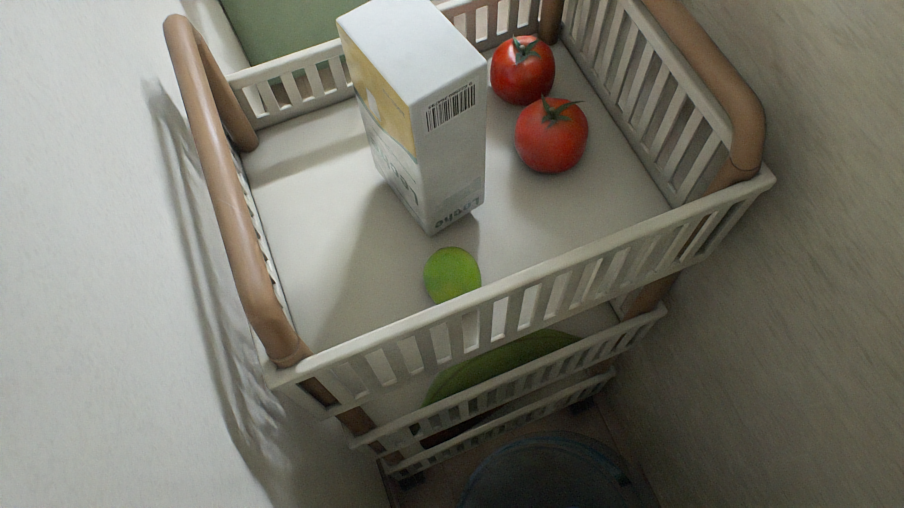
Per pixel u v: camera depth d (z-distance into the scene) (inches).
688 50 16.59
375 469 39.68
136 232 13.17
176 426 11.59
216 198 14.88
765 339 21.44
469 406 30.03
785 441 22.53
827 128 15.48
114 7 17.94
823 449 20.45
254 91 51.70
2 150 9.05
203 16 36.79
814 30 14.81
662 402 32.90
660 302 26.56
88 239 10.78
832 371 18.60
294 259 21.91
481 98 16.64
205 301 16.30
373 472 38.12
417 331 15.57
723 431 27.12
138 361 10.99
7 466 6.78
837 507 20.85
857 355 17.32
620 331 26.10
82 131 12.26
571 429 44.65
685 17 16.74
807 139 16.26
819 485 21.42
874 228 15.17
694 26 16.59
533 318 19.30
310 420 24.46
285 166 23.58
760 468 25.06
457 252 19.88
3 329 7.57
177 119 20.65
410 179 18.95
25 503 6.85
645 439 37.80
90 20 15.31
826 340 18.37
